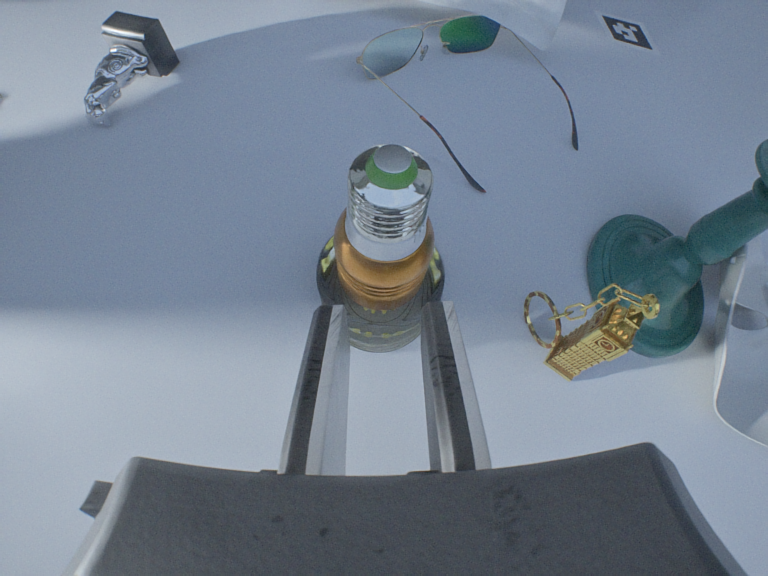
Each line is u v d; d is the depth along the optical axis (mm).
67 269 213
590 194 257
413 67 295
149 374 194
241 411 191
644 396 203
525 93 293
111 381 189
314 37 308
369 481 55
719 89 337
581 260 235
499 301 222
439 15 333
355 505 52
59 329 198
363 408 196
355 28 316
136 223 229
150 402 188
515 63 309
